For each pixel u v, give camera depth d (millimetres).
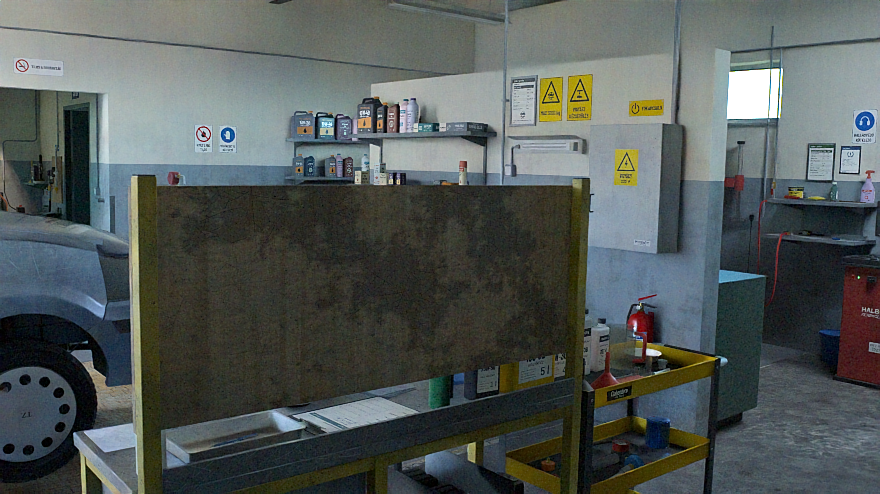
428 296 2127
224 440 1984
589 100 4866
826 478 4042
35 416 3323
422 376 2139
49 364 3342
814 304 6865
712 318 4408
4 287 3208
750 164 7270
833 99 6649
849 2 6498
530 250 2357
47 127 9892
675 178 4369
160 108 7640
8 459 3266
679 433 3156
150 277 1608
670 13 7844
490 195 2235
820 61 6717
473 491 2505
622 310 4753
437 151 6017
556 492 2659
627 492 3364
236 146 8171
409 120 5924
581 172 4947
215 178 8062
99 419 4730
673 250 4419
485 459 4254
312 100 8683
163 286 1669
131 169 7519
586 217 2440
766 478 4039
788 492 3860
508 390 2435
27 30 6792
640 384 2709
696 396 4384
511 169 5357
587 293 4956
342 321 1961
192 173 7904
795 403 5367
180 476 1680
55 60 6995
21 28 6756
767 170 7145
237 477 1765
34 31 6864
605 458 2893
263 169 8391
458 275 2187
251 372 1817
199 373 1737
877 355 5746
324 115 8796
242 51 8069
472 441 2226
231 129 8119
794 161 6944
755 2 7145
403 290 2072
